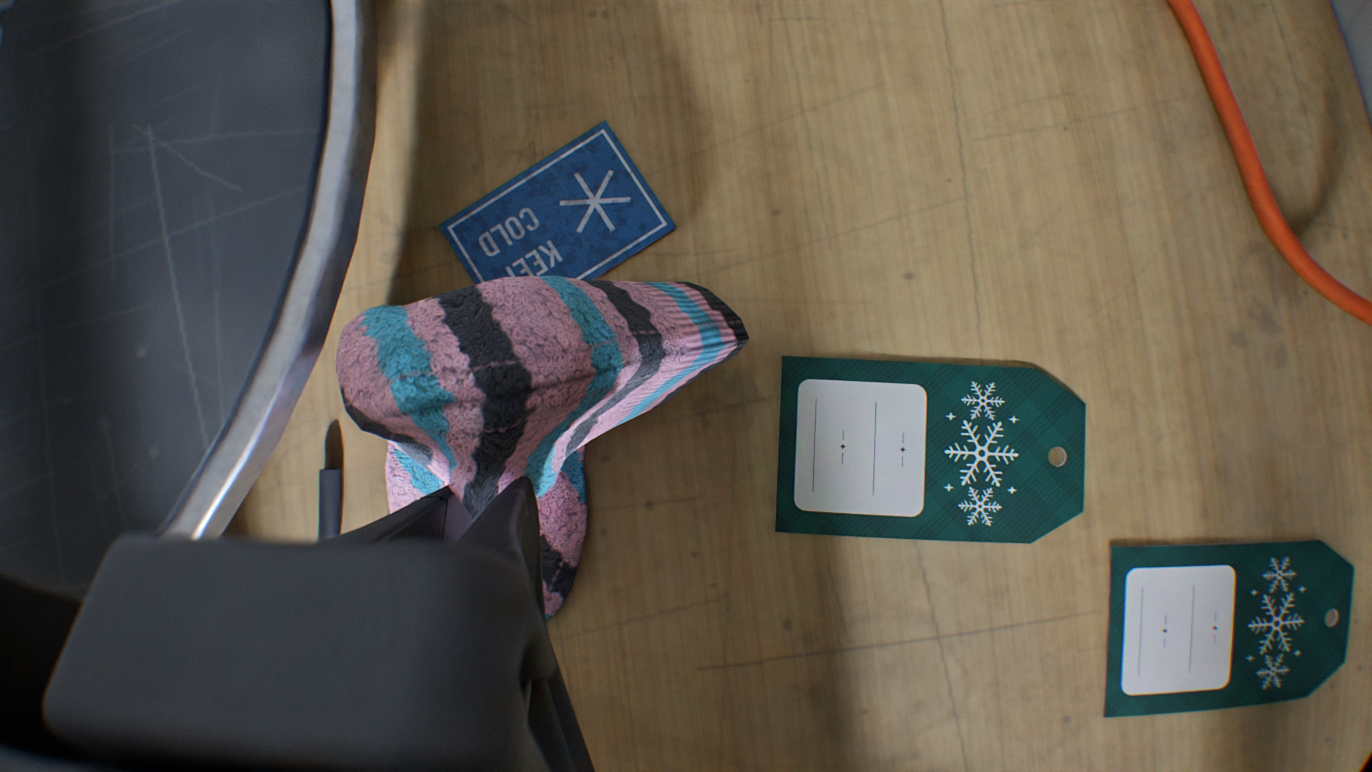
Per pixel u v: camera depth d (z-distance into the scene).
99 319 0.166
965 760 0.189
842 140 0.207
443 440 0.121
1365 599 0.186
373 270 0.210
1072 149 0.204
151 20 0.173
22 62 0.175
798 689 0.193
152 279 0.166
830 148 0.207
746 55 0.211
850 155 0.207
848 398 0.199
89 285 0.167
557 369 0.124
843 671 0.193
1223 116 0.198
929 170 0.205
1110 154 0.203
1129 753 0.187
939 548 0.195
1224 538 0.191
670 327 0.150
